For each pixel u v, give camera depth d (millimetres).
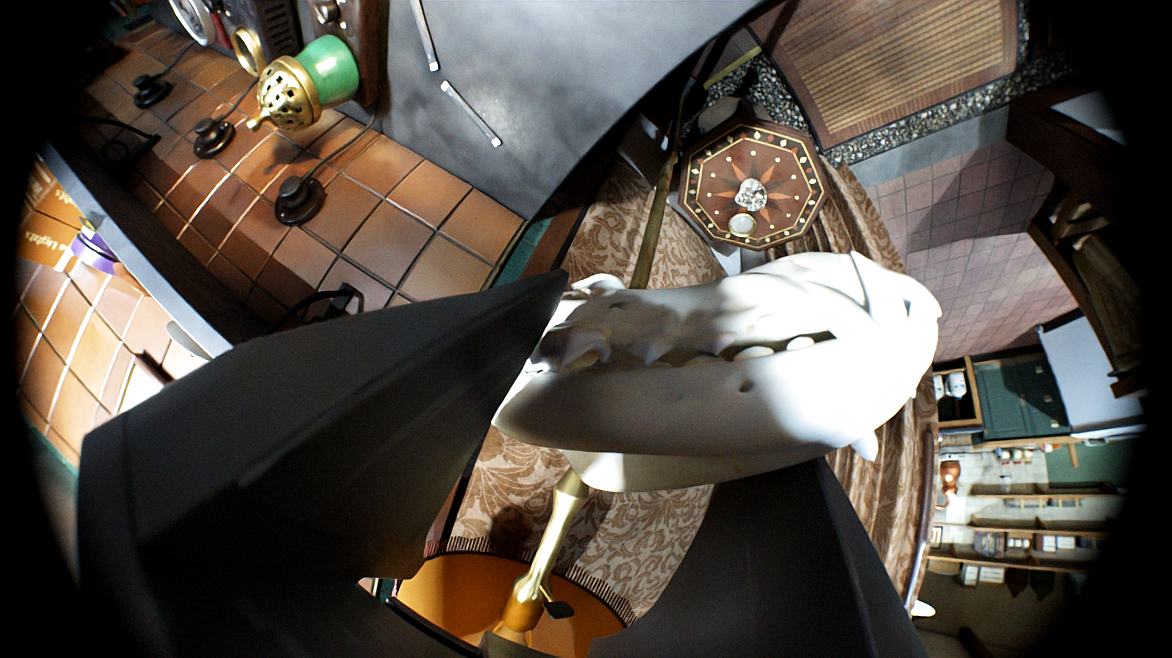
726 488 51
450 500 254
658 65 134
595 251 475
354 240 230
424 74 166
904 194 437
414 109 214
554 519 189
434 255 294
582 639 162
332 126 198
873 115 321
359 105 199
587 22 111
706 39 99
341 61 98
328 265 208
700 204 583
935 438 145
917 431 195
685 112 727
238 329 82
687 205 604
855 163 517
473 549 255
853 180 488
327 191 205
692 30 96
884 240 374
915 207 429
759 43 370
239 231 118
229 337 64
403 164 275
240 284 124
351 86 133
